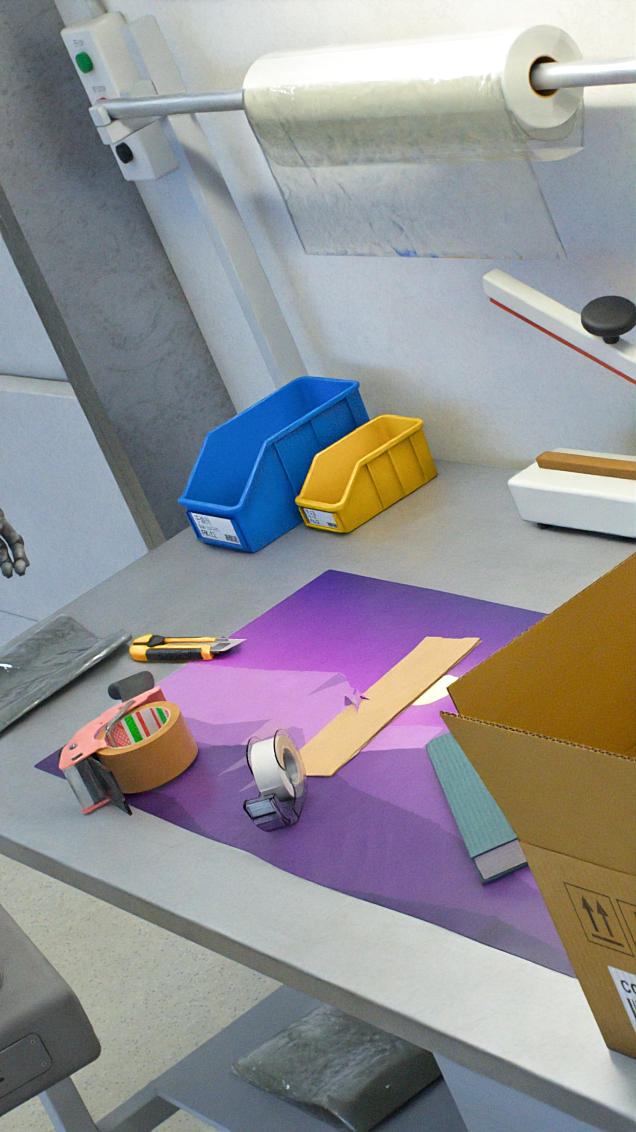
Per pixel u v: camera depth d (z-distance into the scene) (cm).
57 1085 347.2
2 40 362.8
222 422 387.3
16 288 396.6
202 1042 400.3
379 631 299.0
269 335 352.7
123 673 318.3
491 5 287.2
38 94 366.4
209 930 252.5
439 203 316.0
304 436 338.4
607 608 204.3
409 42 277.3
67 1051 235.1
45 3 365.5
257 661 305.1
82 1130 349.9
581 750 181.9
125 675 317.5
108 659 324.3
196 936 256.2
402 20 302.1
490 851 238.1
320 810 264.9
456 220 315.0
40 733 311.8
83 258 372.7
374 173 324.0
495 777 196.0
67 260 371.5
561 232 299.2
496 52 261.6
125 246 375.9
